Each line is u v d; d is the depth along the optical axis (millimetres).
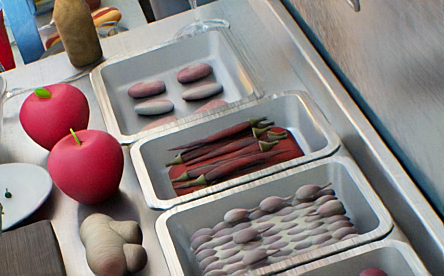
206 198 1218
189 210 1212
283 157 1267
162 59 1549
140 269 1206
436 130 995
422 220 1054
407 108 1068
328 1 1250
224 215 1216
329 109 1318
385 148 1161
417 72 993
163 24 1689
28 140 1521
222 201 1212
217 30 1538
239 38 1586
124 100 1526
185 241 1219
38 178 1412
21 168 1437
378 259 1076
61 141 1339
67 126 1430
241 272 1124
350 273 1078
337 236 1132
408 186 1099
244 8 1657
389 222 1099
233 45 1491
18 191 1415
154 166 1351
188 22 1671
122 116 1485
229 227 1197
